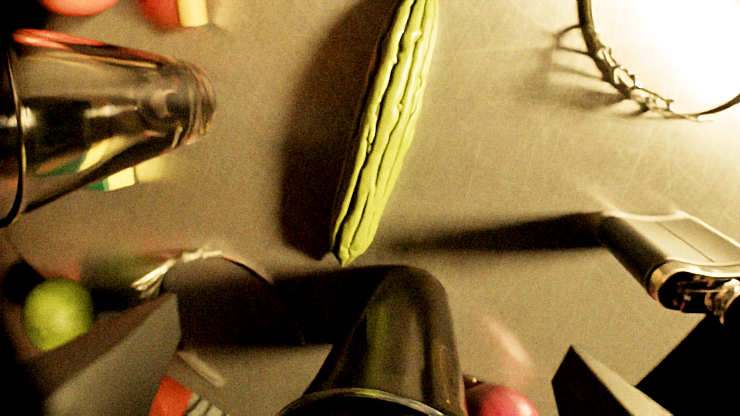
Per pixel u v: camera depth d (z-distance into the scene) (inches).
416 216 9.85
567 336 10.12
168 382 35.43
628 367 10.09
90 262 12.48
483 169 9.20
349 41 8.86
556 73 8.29
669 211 8.68
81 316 11.39
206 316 12.12
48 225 12.43
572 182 8.92
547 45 8.15
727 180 8.20
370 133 7.90
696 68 7.66
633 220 8.25
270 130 9.84
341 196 8.68
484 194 9.37
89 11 8.21
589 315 9.83
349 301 10.96
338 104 9.34
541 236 9.43
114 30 9.77
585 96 8.31
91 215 11.83
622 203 8.84
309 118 9.57
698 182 8.36
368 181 8.26
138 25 9.61
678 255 6.32
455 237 9.83
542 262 9.62
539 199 9.17
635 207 8.81
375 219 8.85
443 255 10.04
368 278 10.63
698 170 8.28
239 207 10.68
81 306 11.49
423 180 9.53
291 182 10.17
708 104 7.82
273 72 9.38
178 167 10.65
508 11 8.08
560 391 2.56
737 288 5.38
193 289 11.88
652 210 8.76
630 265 6.91
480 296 10.20
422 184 9.57
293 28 8.98
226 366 12.65
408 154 9.40
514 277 9.87
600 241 8.57
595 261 9.37
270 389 12.59
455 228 9.76
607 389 2.08
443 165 9.34
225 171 10.42
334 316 11.21
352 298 10.91
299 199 10.28
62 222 12.22
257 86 9.55
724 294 5.45
